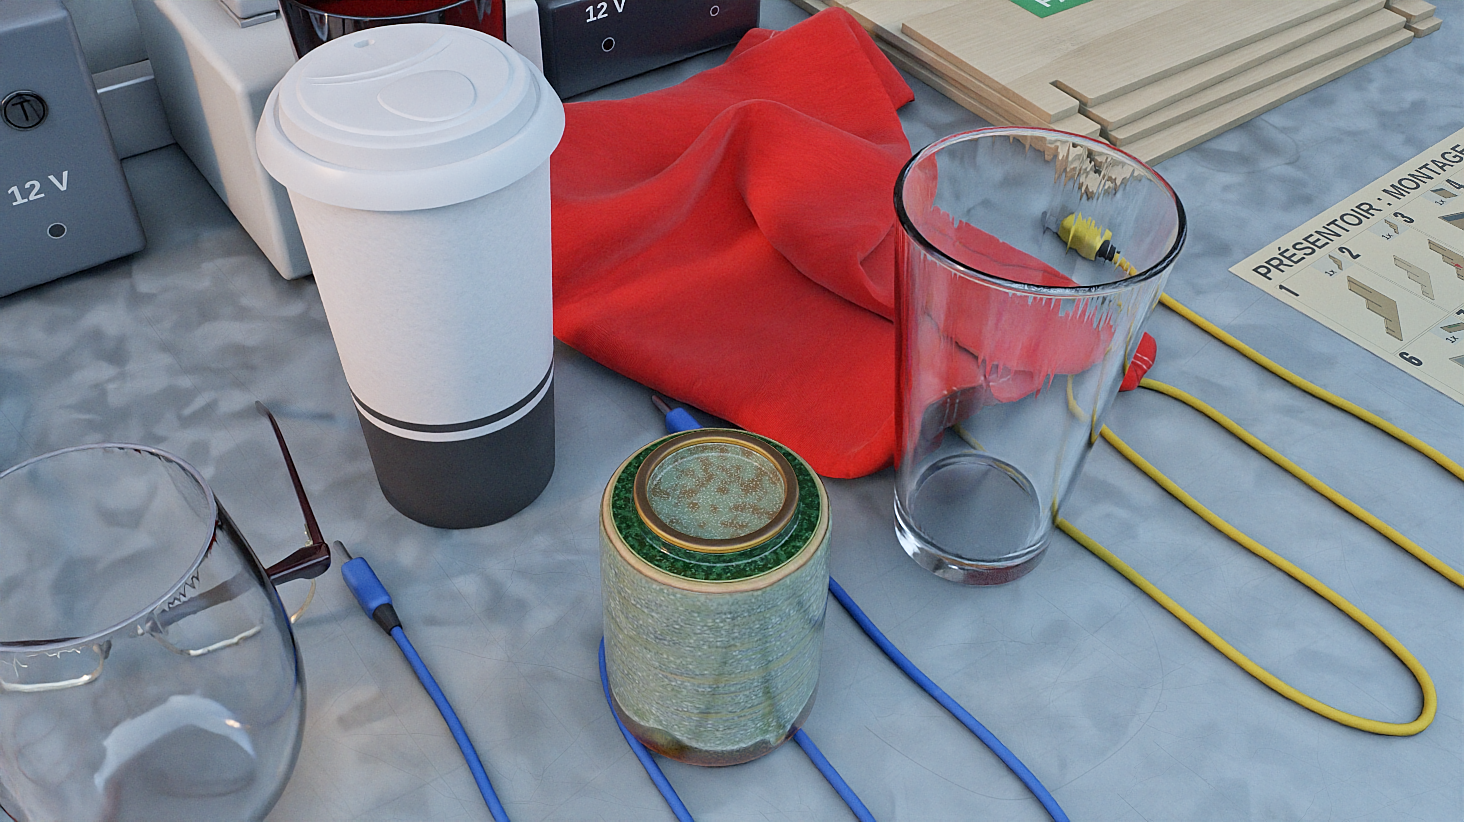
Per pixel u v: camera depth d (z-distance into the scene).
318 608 0.485
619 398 0.569
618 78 0.749
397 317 0.436
